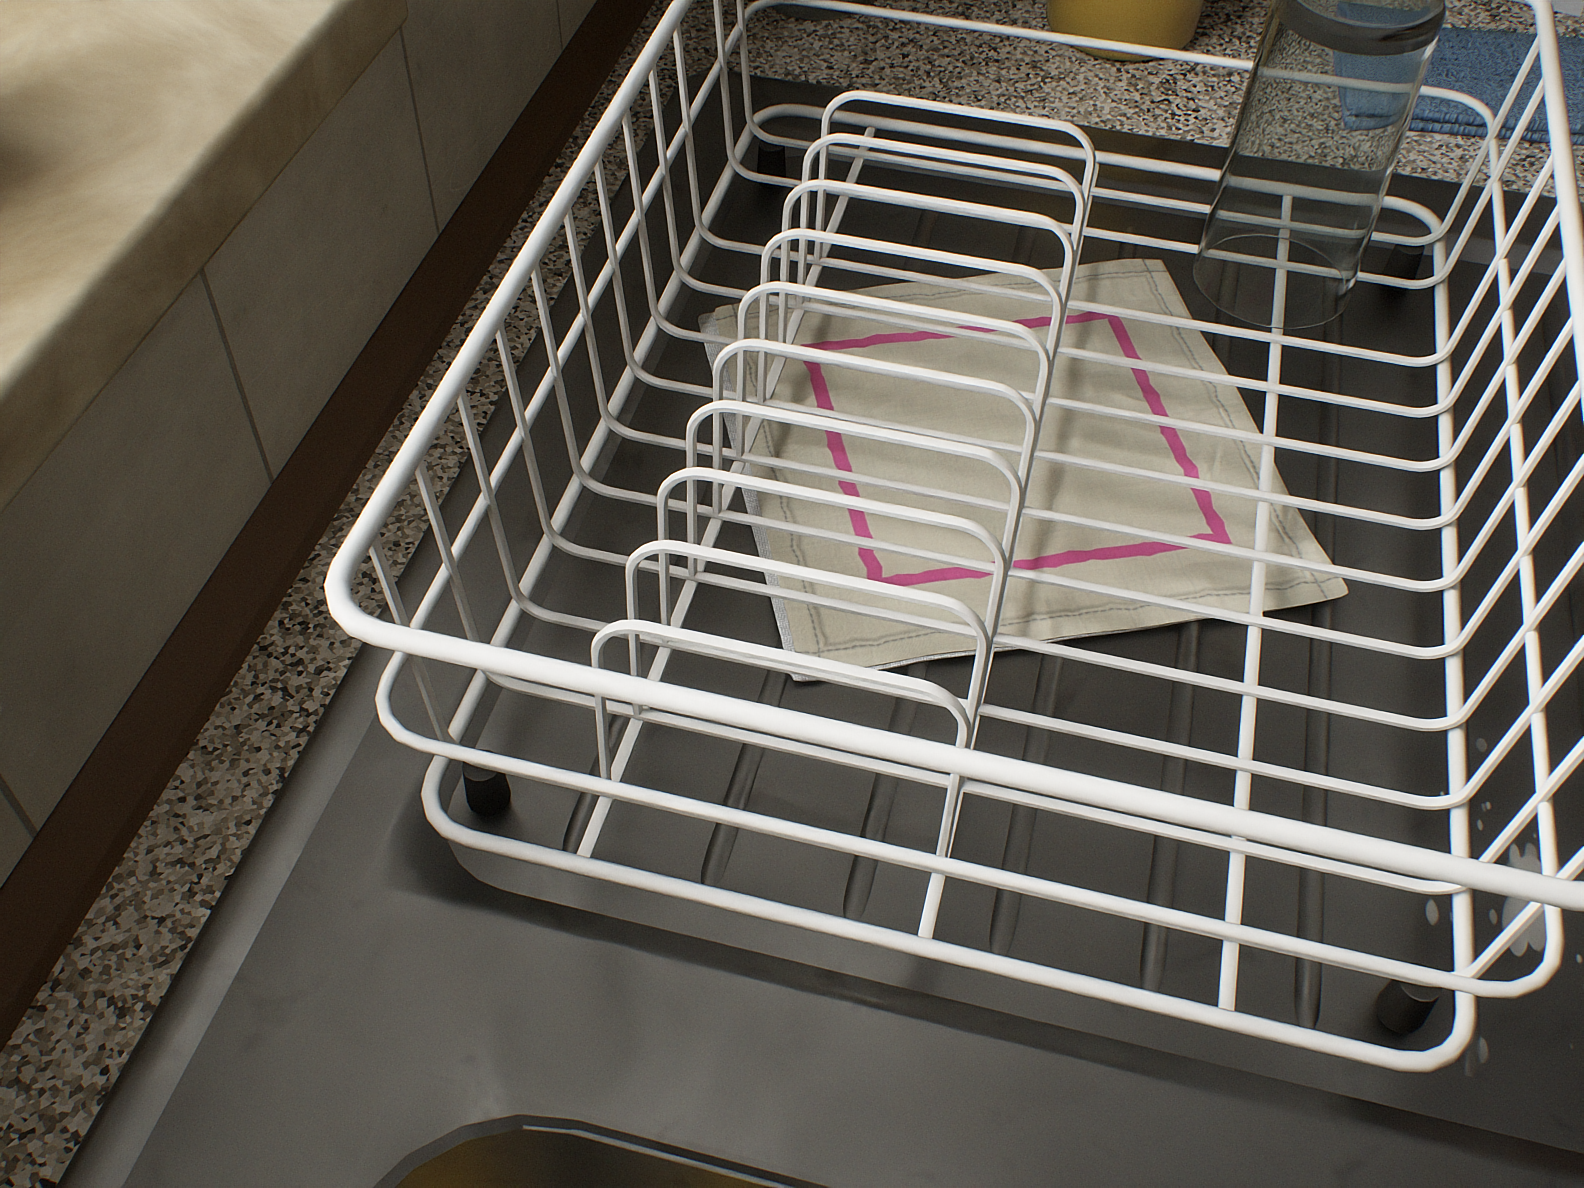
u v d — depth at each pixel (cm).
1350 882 47.6
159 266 44.2
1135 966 45.6
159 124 46.5
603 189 52.4
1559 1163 41.5
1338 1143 41.6
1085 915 46.7
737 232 68.8
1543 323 65.3
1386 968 37.3
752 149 72.4
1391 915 46.9
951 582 54.8
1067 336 63.7
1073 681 52.6
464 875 47.2
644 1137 41.5
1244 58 78.3
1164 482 55.6
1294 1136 41.7
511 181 68.5
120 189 44.3
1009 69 77.3
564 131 72.3
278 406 53.7
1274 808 49.3
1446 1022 44.6
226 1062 42.7
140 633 48.2
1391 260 65.7
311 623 53.3
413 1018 43.6
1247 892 47.3
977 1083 42.6
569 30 73.8
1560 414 45.8
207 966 44.4
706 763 50.2
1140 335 63.9
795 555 55.5
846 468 58.4
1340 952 37.5
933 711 51.7
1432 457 60.0
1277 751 50.8
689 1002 44.0
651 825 48.6
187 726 49.7
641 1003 44.0
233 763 49.4
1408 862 33.6
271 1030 43.3
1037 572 52.4
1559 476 59.3
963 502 54.7
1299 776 47.1
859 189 54.0
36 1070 42.7
